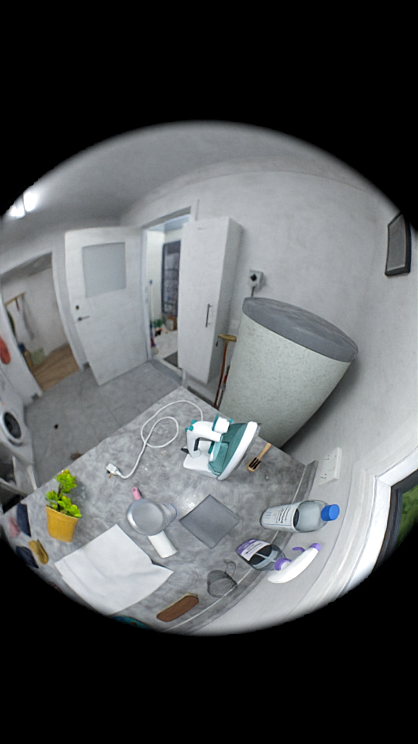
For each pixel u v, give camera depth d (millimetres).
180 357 1387
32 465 648
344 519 94
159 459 427
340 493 171
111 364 1809
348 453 239
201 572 147
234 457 289
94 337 1430
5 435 405
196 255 752
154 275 2749
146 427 514
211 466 347
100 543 156
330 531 104
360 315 430
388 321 188
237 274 831
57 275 960
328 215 235
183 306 1053
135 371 2128
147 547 195
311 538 130
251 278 738
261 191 342
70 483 244
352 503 107
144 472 383
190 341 1194
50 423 1161
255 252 669
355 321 486
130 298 1548
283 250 560
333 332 329
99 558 109
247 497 345
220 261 691
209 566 165
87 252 930
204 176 371
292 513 182
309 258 493
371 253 200
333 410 478
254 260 706
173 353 2595
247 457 457
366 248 206
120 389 1811
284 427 536
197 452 411
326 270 468
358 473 148
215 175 343
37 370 1837
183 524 267
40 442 922
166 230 2102
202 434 303
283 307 442
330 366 326
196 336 1124
